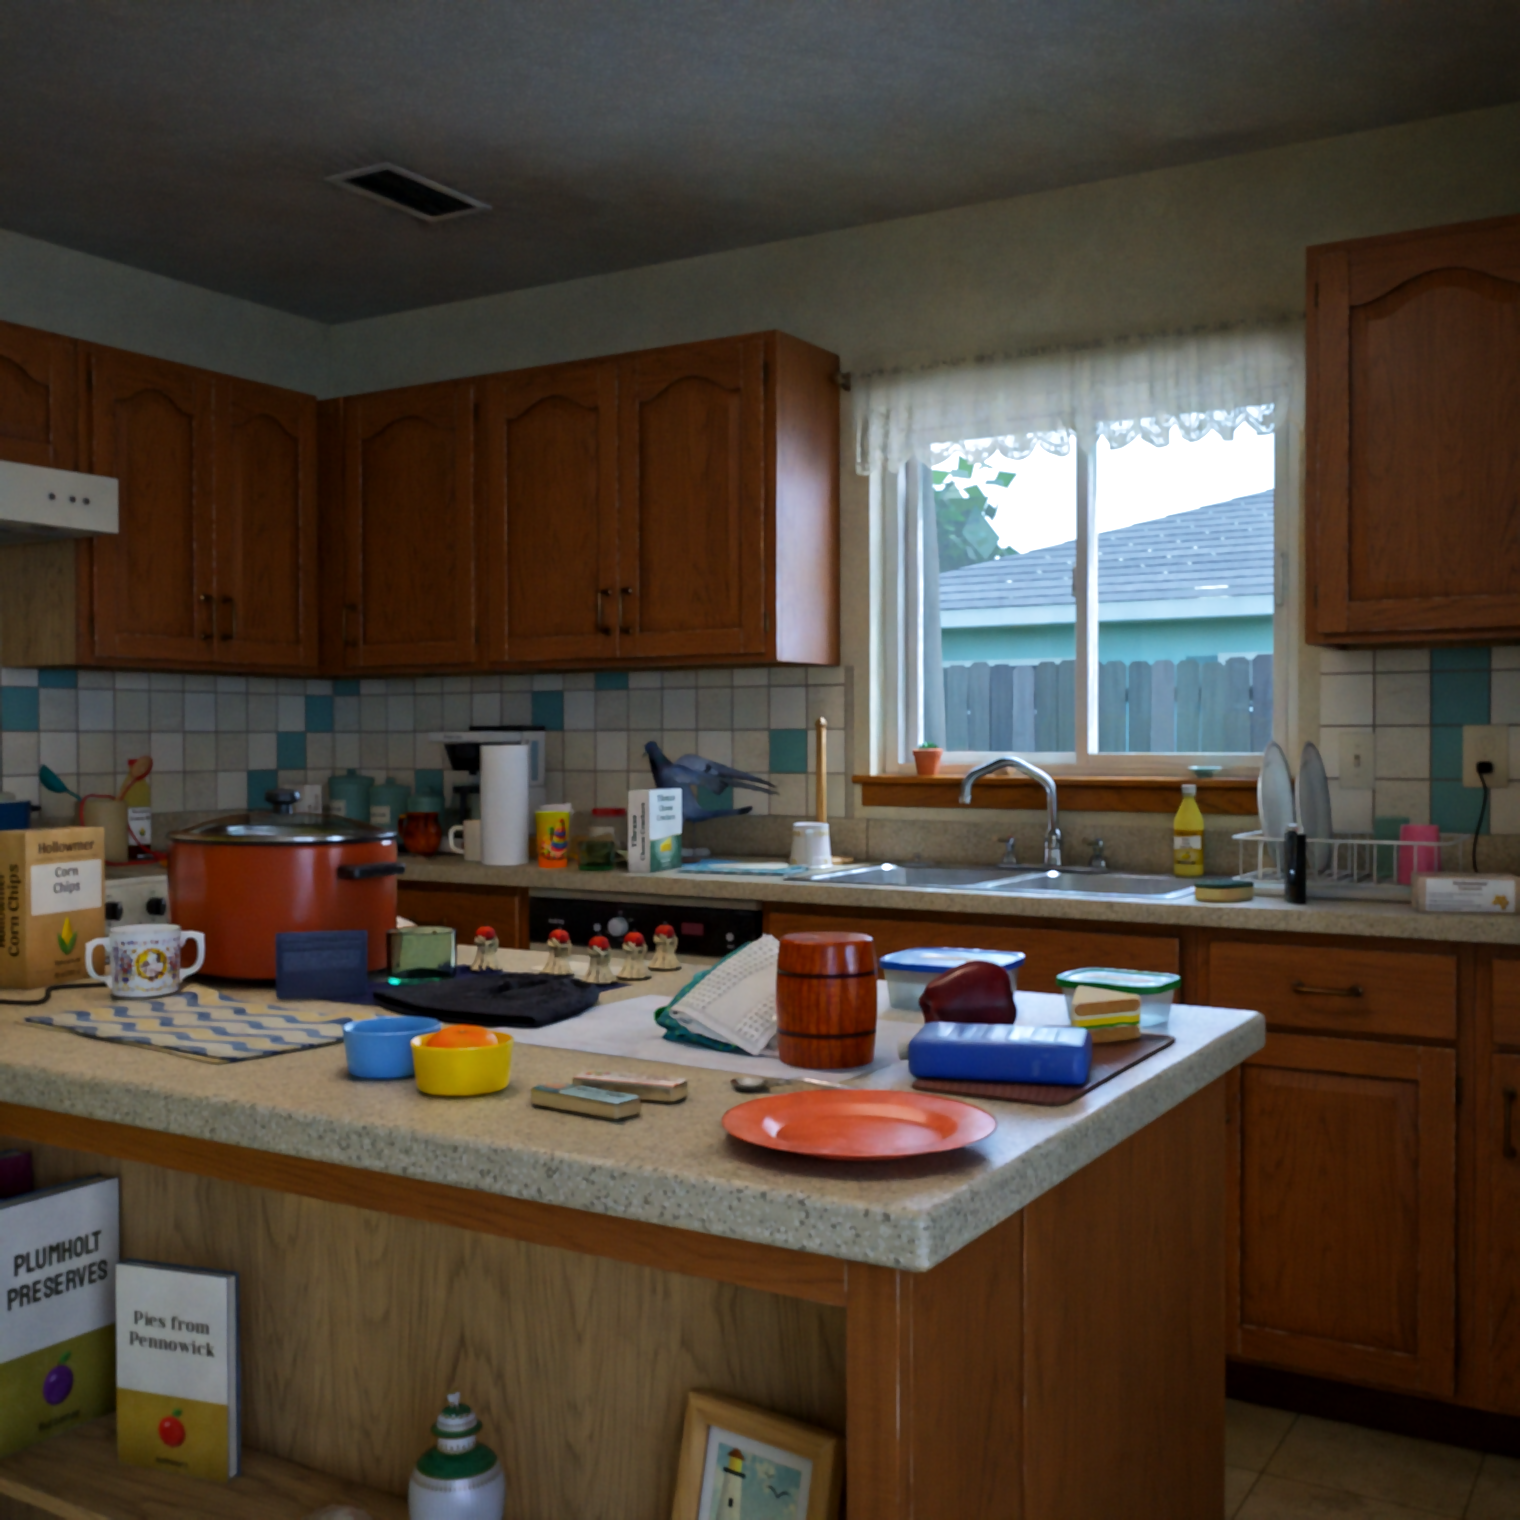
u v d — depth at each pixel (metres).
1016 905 2.998
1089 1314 1.332
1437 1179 2.653
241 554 4.086
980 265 3.700
